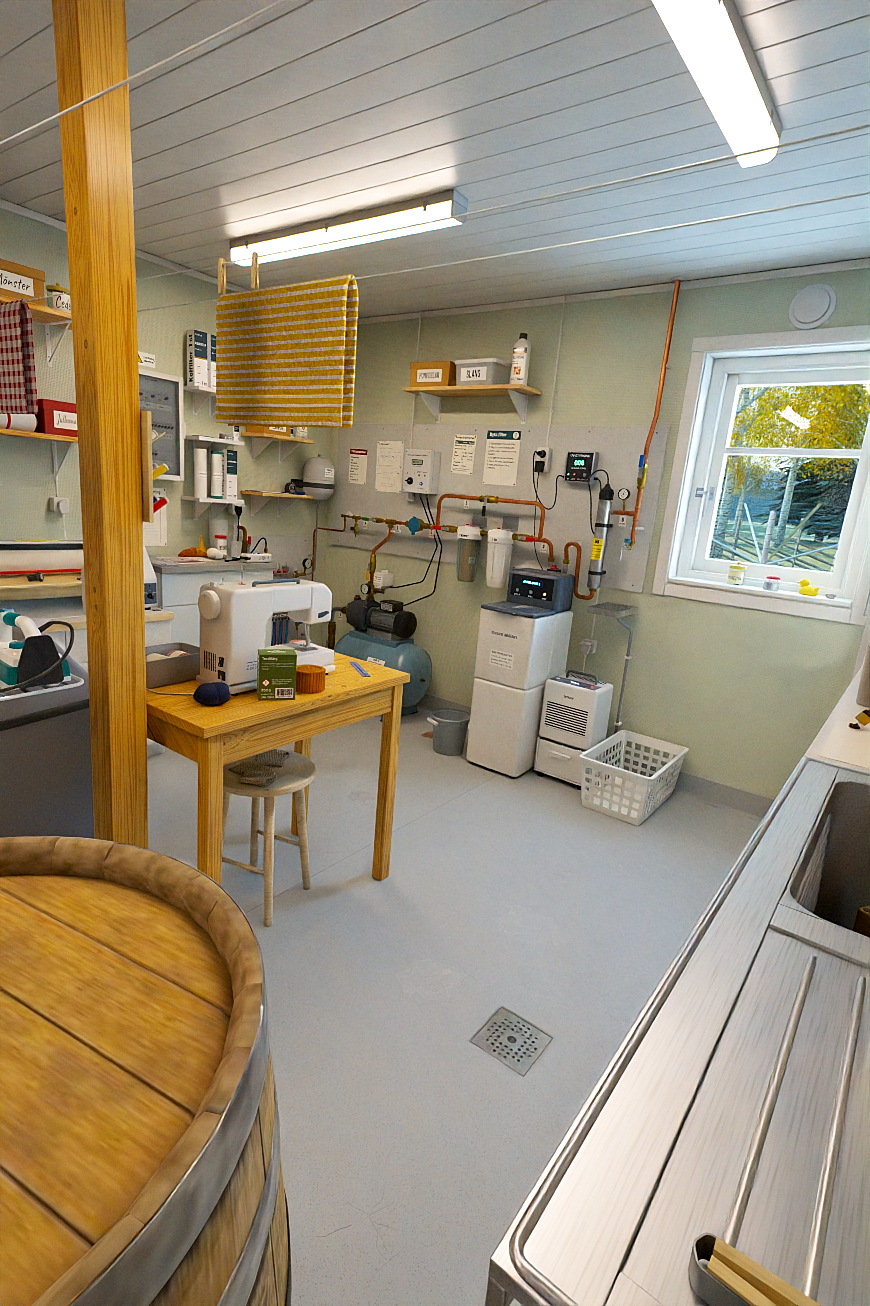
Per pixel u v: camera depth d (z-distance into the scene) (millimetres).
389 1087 1533
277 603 1886
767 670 2969
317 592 2001
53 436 2832
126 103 1365
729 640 3046
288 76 1717
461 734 3450
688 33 1334
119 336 1439
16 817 1908
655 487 3132
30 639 1336
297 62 1658
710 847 2751
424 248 2811
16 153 2305
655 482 3129
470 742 3347
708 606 3080
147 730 1790
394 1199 1300
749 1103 512
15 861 797
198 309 3460
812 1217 436
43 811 1978
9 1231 437
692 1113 499
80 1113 516
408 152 2035
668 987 612
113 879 803
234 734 1674
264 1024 585
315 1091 1508
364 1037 1663
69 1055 564
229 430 3743
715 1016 588
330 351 1657
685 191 2141
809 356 2810
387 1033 1680
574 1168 445
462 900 2247
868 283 2578
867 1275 407
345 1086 1526
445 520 3873
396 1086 1537
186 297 3397
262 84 1762
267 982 1815
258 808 2226
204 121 1971
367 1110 1474
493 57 1575
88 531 1531
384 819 2263
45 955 673
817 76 1562
